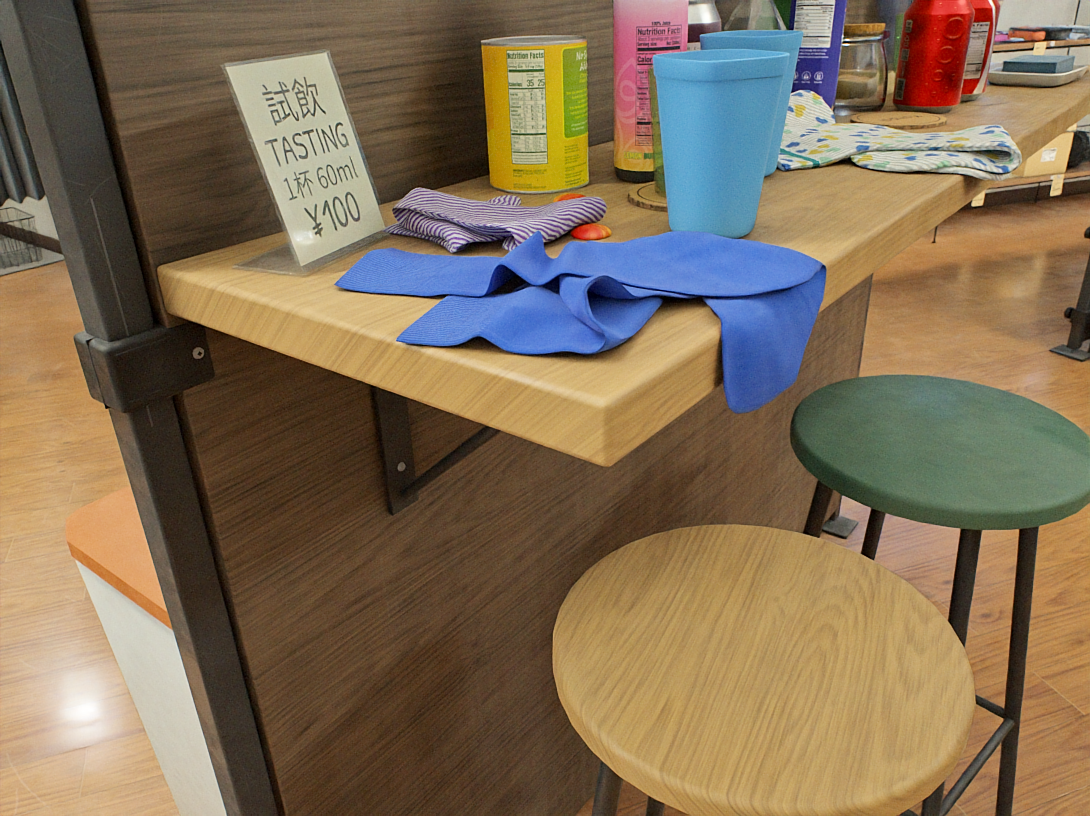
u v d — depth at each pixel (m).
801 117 0.798
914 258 3.460
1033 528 0.948
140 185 0.484
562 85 0.602
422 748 0.836
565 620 0.663
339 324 0.409
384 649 0.754
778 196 0.599
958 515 0.785
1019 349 2.622
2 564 1.809
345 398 0.644
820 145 0.705
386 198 0.627
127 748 1.358
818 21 0.828
